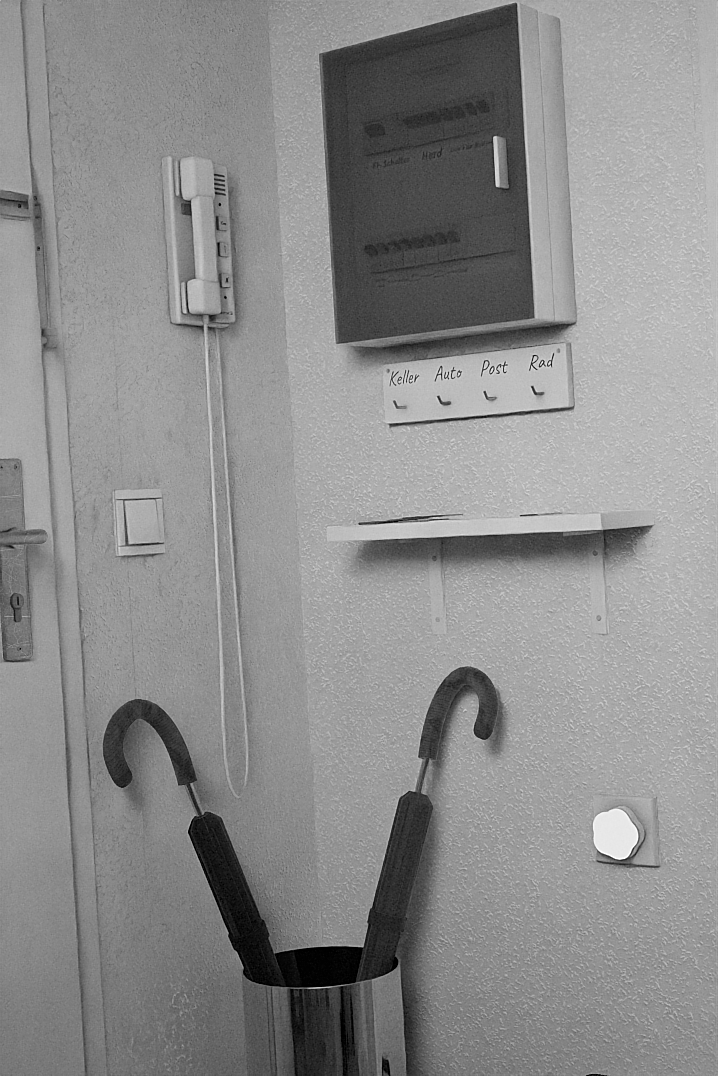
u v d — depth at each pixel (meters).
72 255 2.116
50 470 2.064
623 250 2.113
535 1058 2.244
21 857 1.986
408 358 2.312
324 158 2.381
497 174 2.068
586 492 2.159
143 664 2.187
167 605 2.226
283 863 2.388
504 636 2.242
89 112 2.148
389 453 2.338
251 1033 2.157
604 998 2.178
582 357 2.154
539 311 2.083
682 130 2.059
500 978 2.270
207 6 2.328
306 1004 2.104
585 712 2.175
